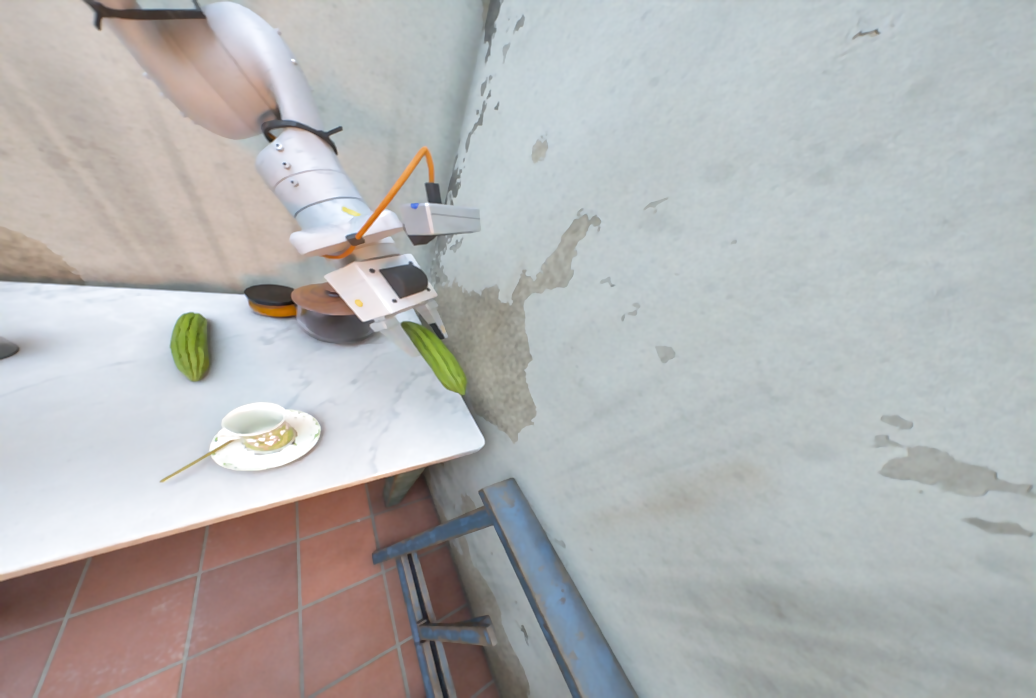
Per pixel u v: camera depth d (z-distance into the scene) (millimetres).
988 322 117
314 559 769
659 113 210
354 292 272
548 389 365
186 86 188
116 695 529
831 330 153
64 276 446
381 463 372
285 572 731
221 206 439
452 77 404
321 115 391
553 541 403
